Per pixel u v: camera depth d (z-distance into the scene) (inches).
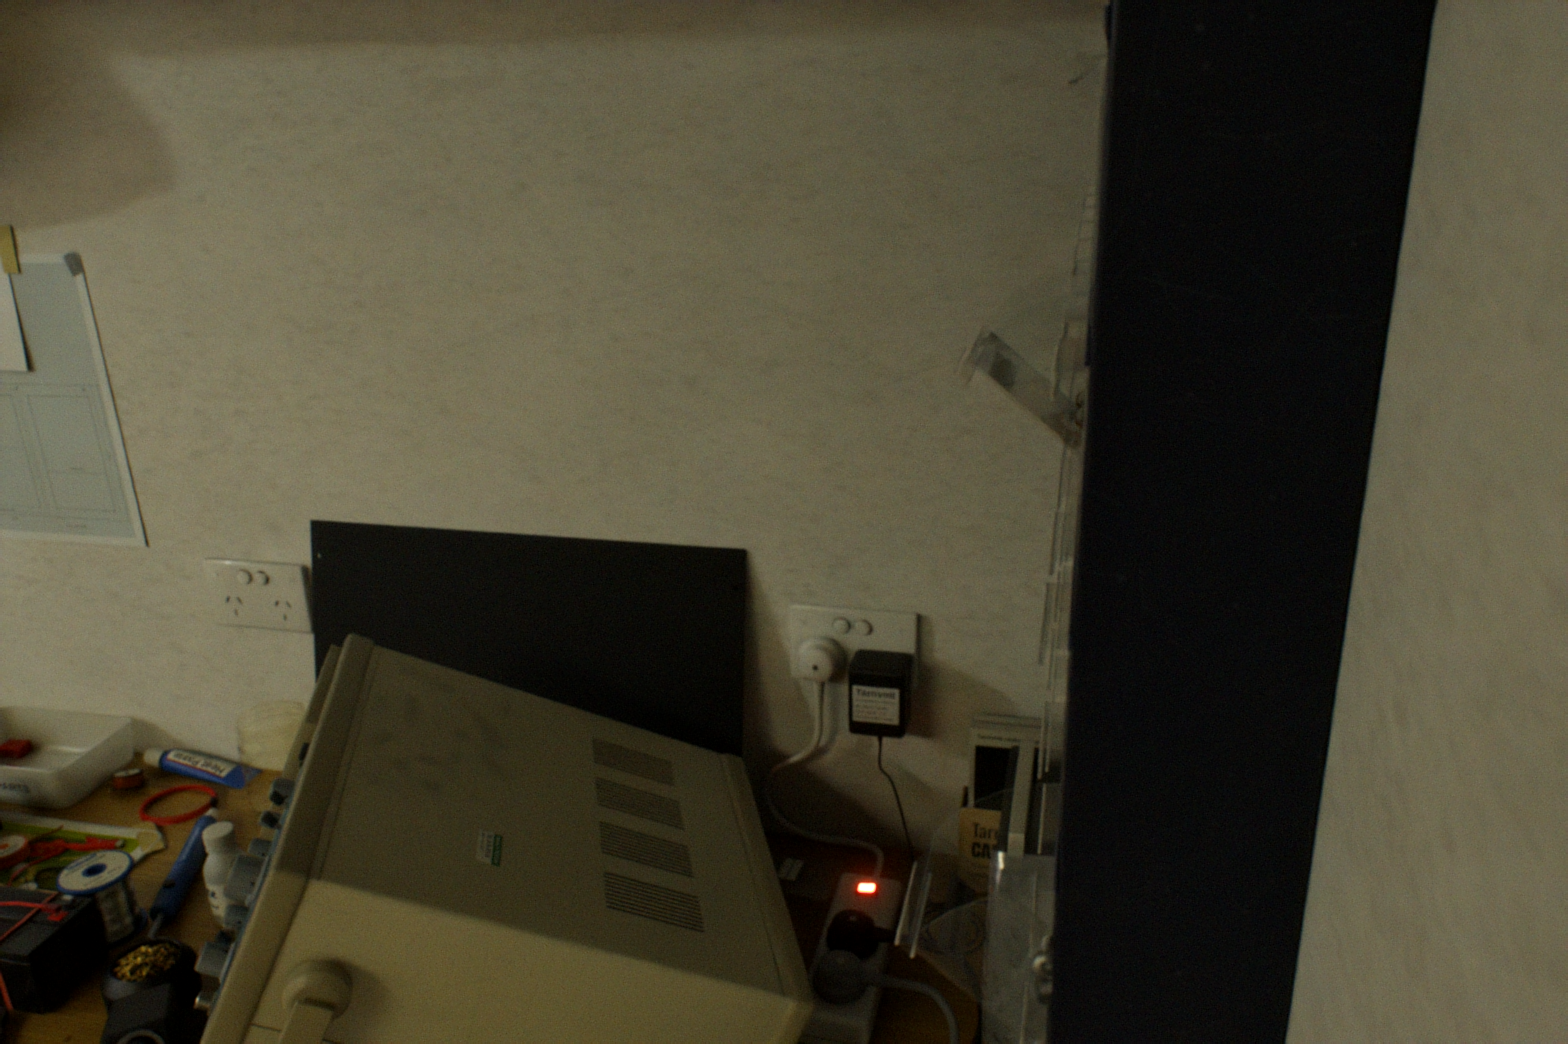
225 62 41.27
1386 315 10.98
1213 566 12.12
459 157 40.37
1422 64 10.25
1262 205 10.89
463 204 40.90
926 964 39.37
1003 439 39.10
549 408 42.72
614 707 44.65
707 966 30.59
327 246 42.70
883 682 40.88
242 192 42.79
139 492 48.49
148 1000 35.28
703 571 43.09
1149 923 13.69
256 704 50.79
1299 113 10.57
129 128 43.03
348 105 40.71
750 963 31.51
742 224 38.80
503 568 45.00
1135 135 10.95
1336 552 11.77
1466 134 9.03
